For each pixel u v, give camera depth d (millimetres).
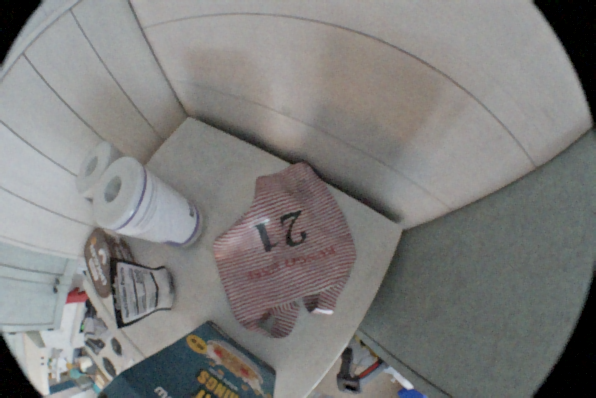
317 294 342
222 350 244
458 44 83
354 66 184
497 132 115
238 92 351
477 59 79
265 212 340
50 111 143
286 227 367
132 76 314
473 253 175
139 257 361
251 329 294
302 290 317
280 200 360
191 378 139
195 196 419
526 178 104
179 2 163
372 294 339
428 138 204
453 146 182
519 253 91
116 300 184
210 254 371
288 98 300
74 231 318
